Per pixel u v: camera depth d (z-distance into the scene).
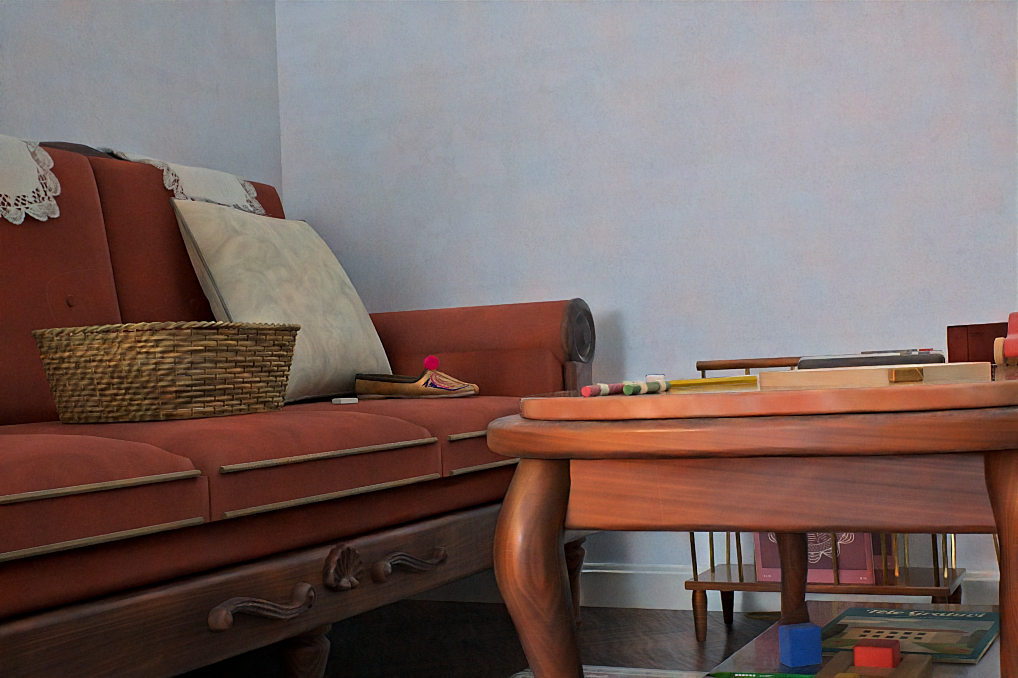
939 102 2.408
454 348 2.545
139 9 2.623
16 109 2.323
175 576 1.457
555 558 1.082
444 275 2.849
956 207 2.396
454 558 1.986
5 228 1.972
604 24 2.689
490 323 2.520
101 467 1.338
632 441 0.966
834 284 2.492
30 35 2.360
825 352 2.500
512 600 1.085
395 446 1.821
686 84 2.615
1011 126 2.354
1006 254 2.359
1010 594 0.921
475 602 2.803
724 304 2.584
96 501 1.315
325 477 1.676
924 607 1.686
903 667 1.246
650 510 1.064
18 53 2.332
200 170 2.458
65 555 1.305
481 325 2.526
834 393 0.929
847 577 2.204
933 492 0.969
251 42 2.949
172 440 1.534
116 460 1.361
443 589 2.840
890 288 2.448
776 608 2.530
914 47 2.427
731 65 2.576
